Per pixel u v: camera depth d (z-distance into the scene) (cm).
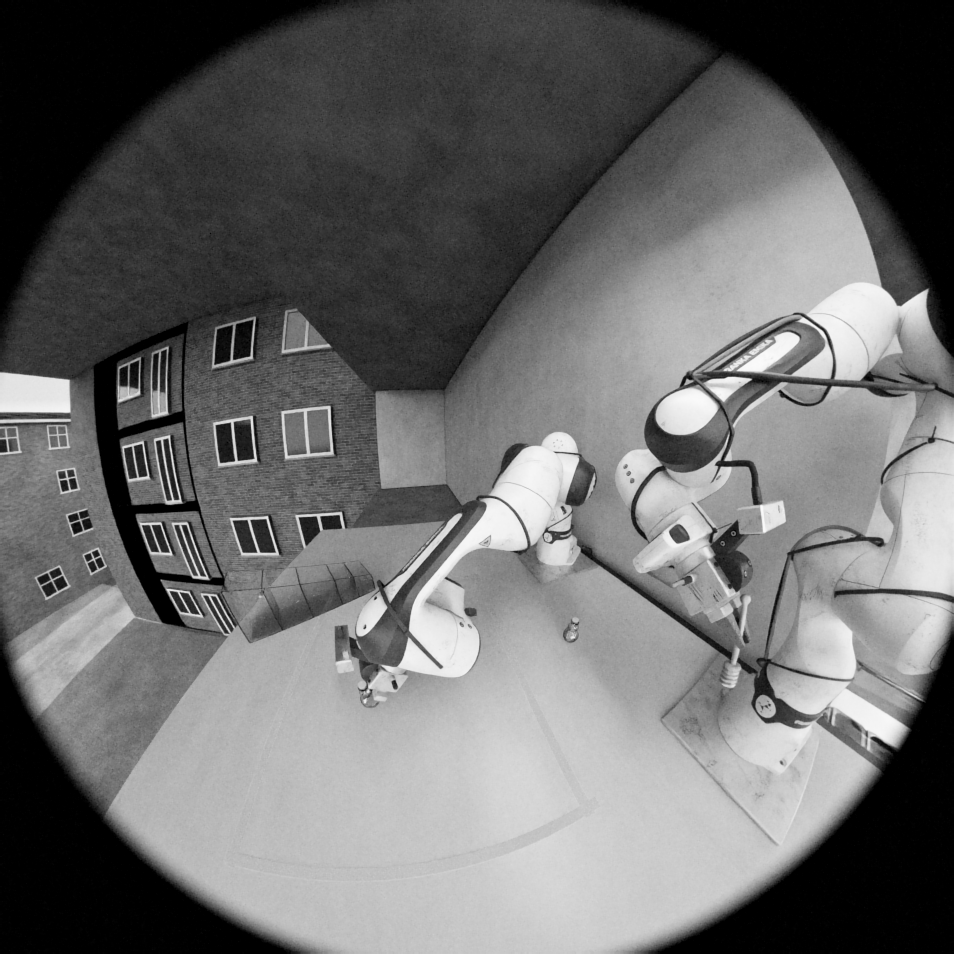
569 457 41.9
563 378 95.6
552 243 77.1
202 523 379.7
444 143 29.6
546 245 81.8
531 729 24.1
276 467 437.4
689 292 32.4
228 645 29.2
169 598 343.1
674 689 23.7
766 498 25.0
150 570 305.1
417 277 115.6
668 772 10.8
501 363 165.3
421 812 11.4
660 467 23.0
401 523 299.3
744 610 11.3
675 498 21.4
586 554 83.0
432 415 501.2
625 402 64.2
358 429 484.7
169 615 343.1
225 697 17.9
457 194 54.1
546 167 37.9
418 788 14.7
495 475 201.6
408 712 27.3
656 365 49.6
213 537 398.1
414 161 35.9
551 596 60.2
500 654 41.4
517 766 18.2
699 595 15.4
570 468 39.9
